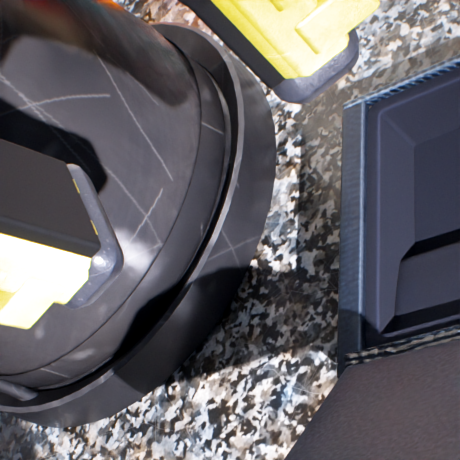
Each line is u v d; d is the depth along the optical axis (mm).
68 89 337
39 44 329
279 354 363
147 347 376
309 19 132
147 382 390
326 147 385
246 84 401
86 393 388
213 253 372
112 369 381
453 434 223
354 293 304
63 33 339
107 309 373
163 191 366
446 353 264
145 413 396
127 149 354
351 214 316
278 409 355
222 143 390
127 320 380
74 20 346
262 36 133
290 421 349
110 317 376
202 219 380
